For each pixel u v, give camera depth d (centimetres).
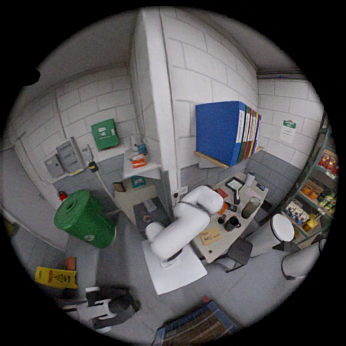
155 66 23.8
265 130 76.3
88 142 87.7
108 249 97.5
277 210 78.4
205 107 37.7
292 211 43.2
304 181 27.6
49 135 49.3
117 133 100.9
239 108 23.0
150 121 49.7
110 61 39.0
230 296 31.3
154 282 35.6
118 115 90.2
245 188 86.2
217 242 48.5
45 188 70.0
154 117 41.1
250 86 47.6
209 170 80.9
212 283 53.1
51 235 57.5
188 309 30.4
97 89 58.5
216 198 26.1
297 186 39.9
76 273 46.5
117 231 127.2
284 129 48.1
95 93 60.3
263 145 88.5
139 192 112.3
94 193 124.5
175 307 34.3
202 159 63.6
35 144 37.7
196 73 31.4
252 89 50.8
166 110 39.7
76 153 78.4
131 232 127.0
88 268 61.9
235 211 64.1
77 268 54.2
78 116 64.2
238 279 45.7
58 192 79.1
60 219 52.1
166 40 13.7
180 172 65.6
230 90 44.6
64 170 79.2
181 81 32.7
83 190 96.7
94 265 69.4
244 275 46.5
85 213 72.0
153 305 36.7
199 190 30.4
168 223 99.2
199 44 17.4
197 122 48.4
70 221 53.1
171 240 19.3
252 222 105.5
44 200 69.1
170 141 50.0
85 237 70.2
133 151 86.4
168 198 74.3
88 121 74.9
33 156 41.7
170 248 18.2
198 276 36.6
